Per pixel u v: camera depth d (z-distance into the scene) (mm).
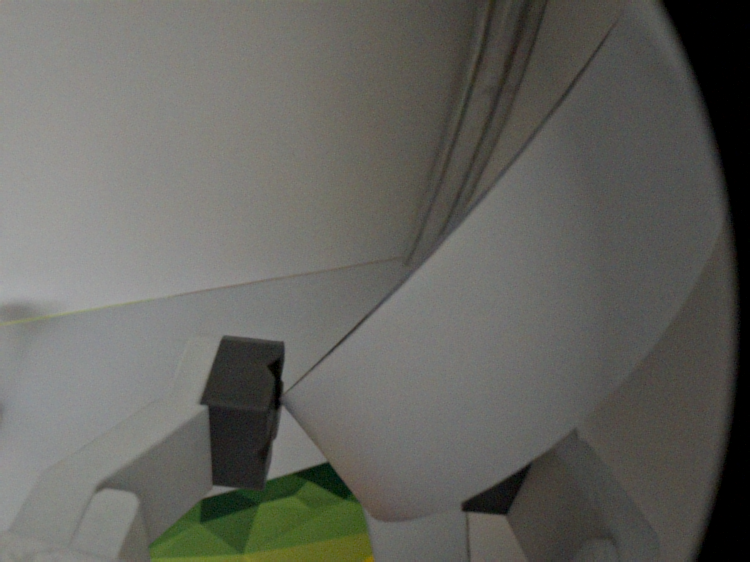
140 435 81
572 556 53
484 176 257
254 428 82
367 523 368
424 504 59
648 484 122
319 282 429
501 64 180
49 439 468
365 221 356
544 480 61
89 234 367
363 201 332
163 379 451
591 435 169
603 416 159
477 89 203
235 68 229
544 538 60
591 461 54
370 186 315
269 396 82
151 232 367
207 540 403
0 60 223
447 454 54
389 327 55
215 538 402
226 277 437
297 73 229
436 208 302
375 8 188
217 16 201
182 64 228
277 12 197
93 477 76
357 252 400
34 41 214
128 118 262
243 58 223
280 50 217
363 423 63
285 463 402
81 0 195
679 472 103
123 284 442
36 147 281
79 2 196
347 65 222
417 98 237
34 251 385
